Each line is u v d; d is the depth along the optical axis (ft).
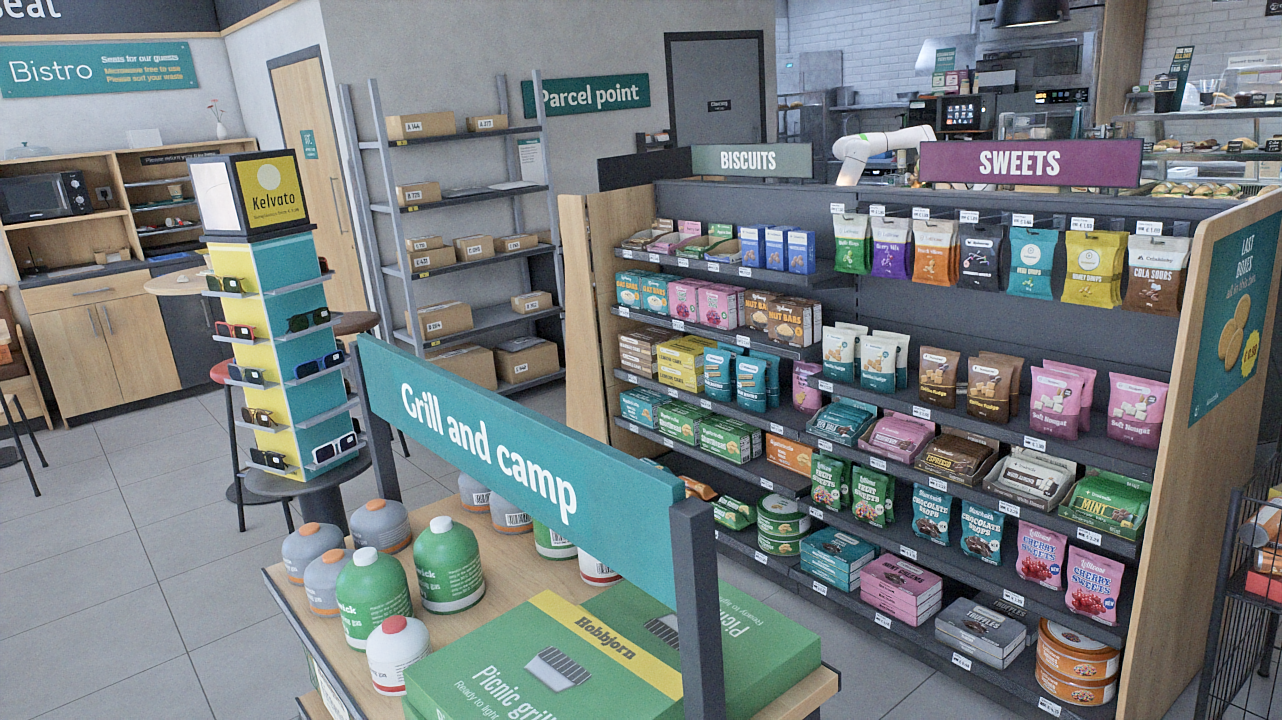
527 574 4.661
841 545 8.552
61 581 10.731
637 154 10.573
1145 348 6.520
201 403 17.356
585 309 10.717
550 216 15.320
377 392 5.002
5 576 10.978
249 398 6.807
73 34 16.618
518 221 16.362
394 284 15.106
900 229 7.457
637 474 2.890
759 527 9.222
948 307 7.824
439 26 14.698
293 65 15.164
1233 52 19.572
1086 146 6.555
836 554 8.397
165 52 17.691
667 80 18.200
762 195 9.343
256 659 8.812
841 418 8.283
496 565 4.781
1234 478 6.926
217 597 10.052
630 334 10.735
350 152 14.136
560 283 15.691
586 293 10.597
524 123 16.163
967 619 7.415
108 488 13.491
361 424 15.371
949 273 7.246
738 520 9.594
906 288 8.141
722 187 9.821
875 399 7.724
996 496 6.869
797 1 29.023
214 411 16.787
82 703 8.353
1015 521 7.852
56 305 15.834
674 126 18.585
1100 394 6.896
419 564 4.297
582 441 3.169
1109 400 6.850
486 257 14.706
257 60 16.856
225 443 15.008
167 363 17.256
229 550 11.157
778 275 8.386
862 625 8.363
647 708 3.112
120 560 11.139
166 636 9.354
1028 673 7.018
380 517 4.950
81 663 8.999
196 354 17.577
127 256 17.338
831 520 8.331
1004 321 7.409
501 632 3.638
